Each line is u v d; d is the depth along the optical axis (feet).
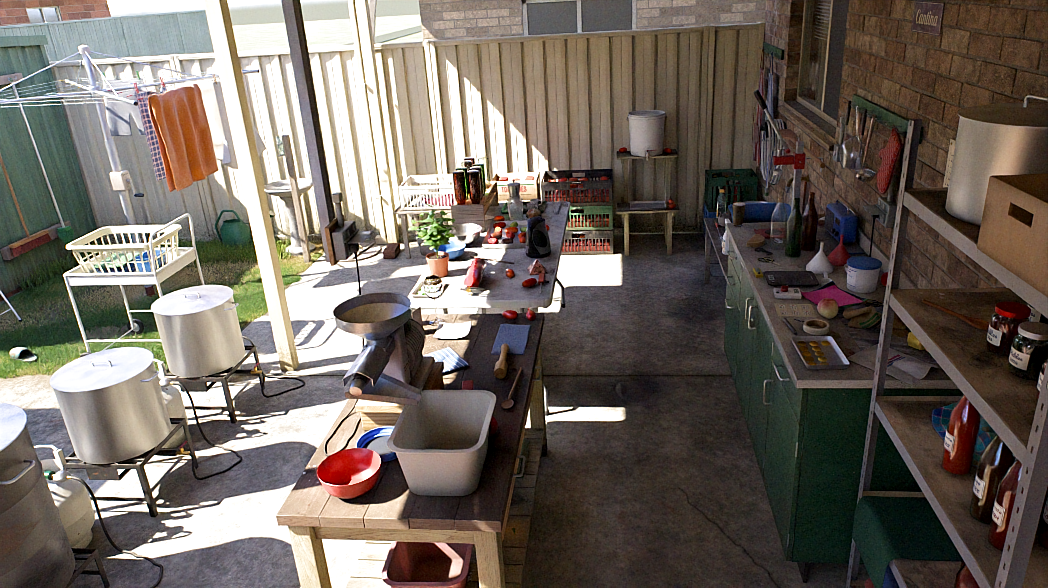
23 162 21.653
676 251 21.238
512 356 10.441
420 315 11.290
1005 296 7.283
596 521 10.894
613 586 9.713
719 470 11.832
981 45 8.306
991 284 8.169
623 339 16.296
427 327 11.502
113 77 22.798
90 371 11.242
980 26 8.322
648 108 21.453
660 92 21.292
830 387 8.479
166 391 13.140
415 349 8.865
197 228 24.527
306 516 7.502
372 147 22.238
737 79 20.938
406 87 21.984
